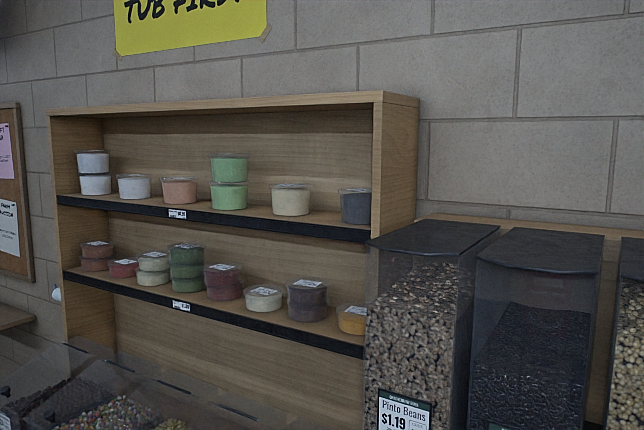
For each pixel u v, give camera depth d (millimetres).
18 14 2110
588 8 1000
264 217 1256
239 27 1480
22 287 2402
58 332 2276
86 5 1855
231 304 1423
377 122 1039
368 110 1270
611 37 985
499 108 1118
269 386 1582
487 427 761
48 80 2052
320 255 1409
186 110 1357
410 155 1188
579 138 1040
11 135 2243
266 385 1589
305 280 1342
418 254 754
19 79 2171
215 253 1633
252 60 1472
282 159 1436
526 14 1062
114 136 1835
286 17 1388
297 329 1238
